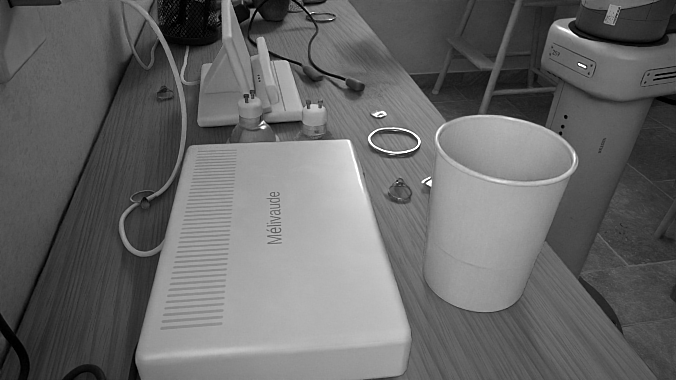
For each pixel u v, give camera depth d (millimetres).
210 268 271
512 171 312
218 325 239
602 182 987
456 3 2448
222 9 510
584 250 1099
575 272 1137
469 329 289
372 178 419
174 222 303
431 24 2484
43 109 369
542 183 240
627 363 272
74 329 281
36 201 343
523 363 271
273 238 293
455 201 264
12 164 313
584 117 928
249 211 314
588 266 1539
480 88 2680
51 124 381
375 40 722
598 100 900
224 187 335
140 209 375
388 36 2476
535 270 331
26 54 295
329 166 361
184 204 318
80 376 257
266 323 241
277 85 541
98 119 506
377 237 297
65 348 271
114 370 260
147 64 620
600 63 835
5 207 299
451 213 270
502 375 264
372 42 714
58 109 399
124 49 650
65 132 410
